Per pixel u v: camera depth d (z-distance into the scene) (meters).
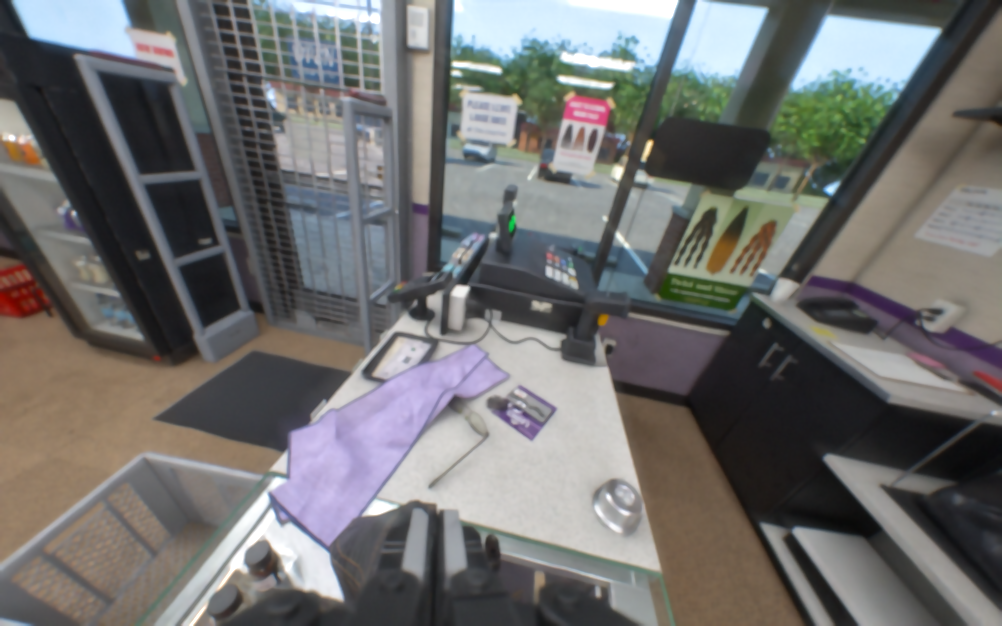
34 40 1.084
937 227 1.275
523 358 0.821
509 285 0.922
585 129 1.510
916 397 0.963
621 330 1.911
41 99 1.131
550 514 0.482
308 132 1.593
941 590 0.784
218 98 1.606
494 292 0.925
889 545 1.216
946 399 0.977
